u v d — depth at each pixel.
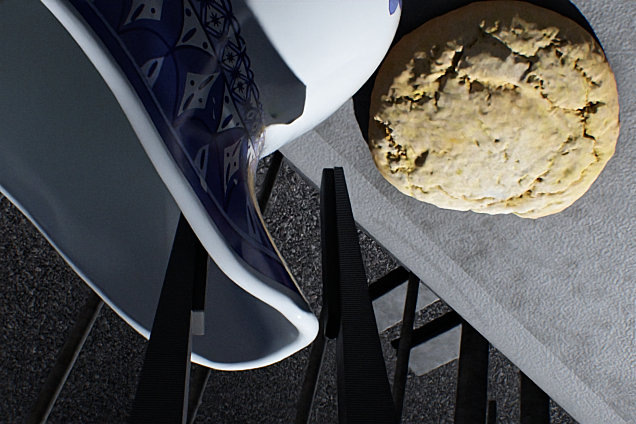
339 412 0.144
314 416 1.646
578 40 0.283
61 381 0.720
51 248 1.488
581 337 0.376
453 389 1.532
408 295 1.136
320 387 1.591
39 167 0.178
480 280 0.366
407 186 0.327
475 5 0.286
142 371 0.136
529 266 0.356
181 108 0.143
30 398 1.770
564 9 0.287
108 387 1.702
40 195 0.176
